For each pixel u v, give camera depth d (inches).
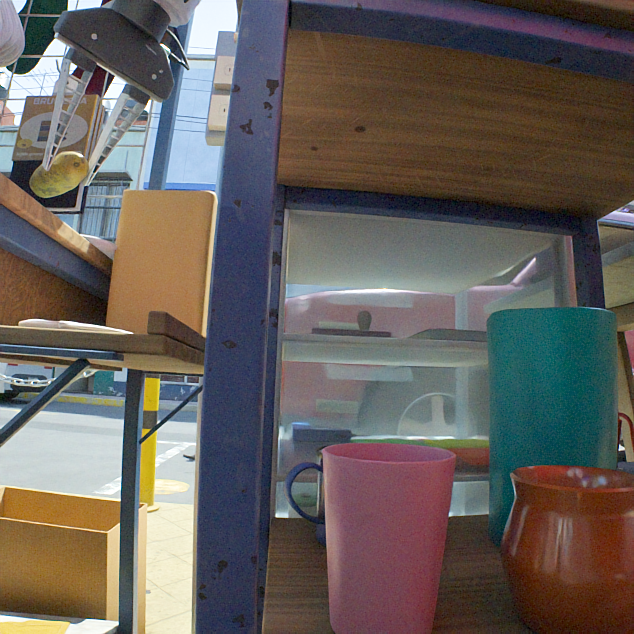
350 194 17.65
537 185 16.08
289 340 18.80
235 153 7.00
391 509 7.57
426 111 12.15
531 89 10.69
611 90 10.30
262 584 15.02
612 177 14.79
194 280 18.96
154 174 28.06
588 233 18.28
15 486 72.05
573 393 11.89
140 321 18.61
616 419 12.25
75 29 14.40
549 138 12.85
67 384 8.87
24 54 29.58
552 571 7.34
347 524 7.91
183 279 19.00
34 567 25.91
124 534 24.50
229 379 6.45
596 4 7.89
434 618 8.70
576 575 7.07
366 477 7.75
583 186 15.74
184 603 38.40
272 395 16.12
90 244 17.51
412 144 14.01
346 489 7.98
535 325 12.60
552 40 8.10
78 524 33.67
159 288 18.87
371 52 9.91
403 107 12.05
